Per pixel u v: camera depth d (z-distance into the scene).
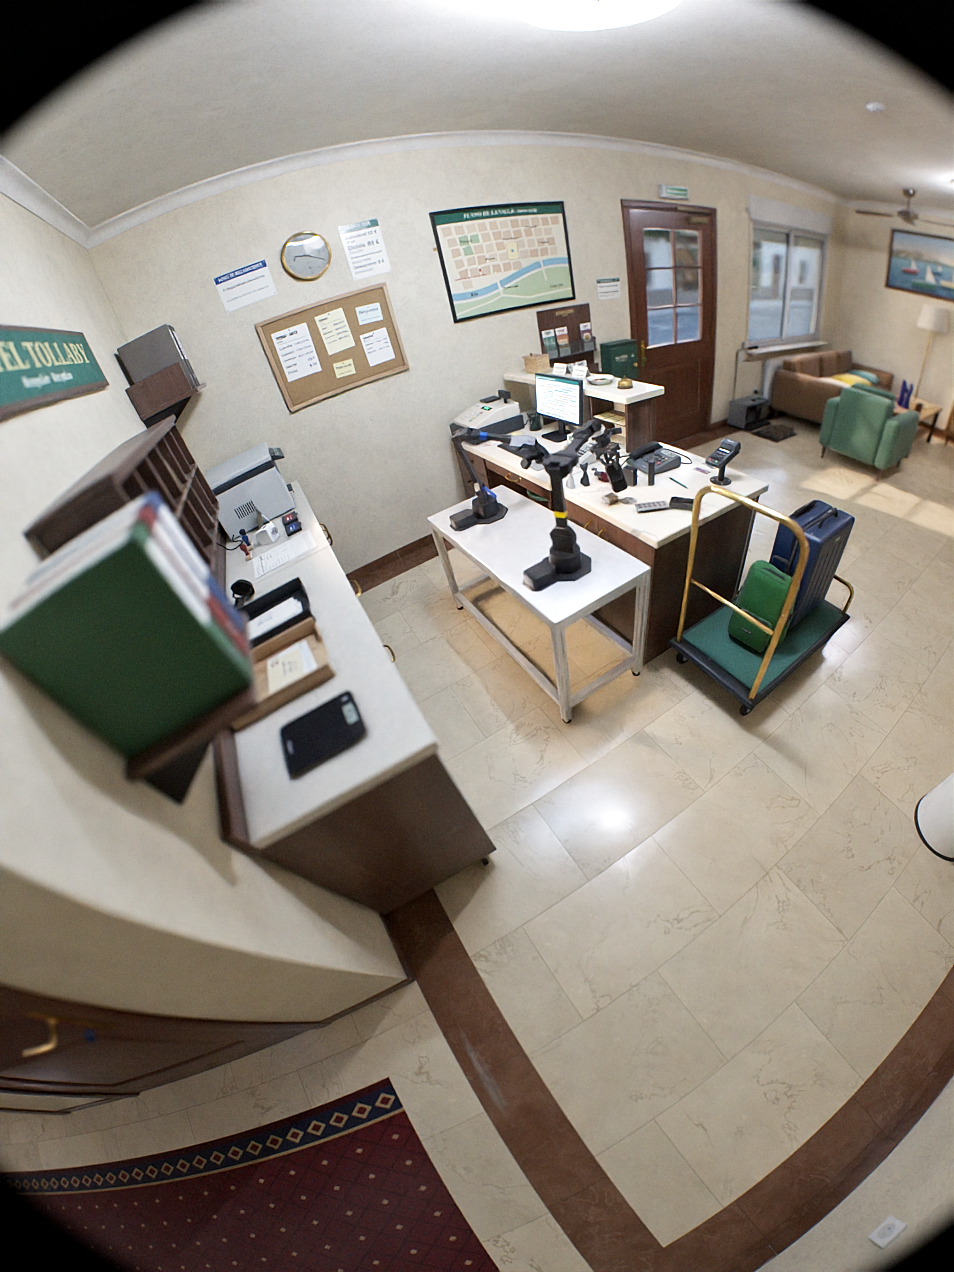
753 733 1.739
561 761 1.841
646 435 2.117
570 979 1.249
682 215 2.392
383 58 0.688
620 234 2.347
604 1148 0.849
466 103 1.160
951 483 2.838
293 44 0.487
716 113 1.259
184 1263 0.481
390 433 2.608
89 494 0.567
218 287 1.578
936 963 0.926
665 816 1.584
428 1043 1.158
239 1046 1.016
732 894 1.325
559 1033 1.131
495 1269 0.591
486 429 2.523
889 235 2.671
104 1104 0.917
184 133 0.724
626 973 1.228
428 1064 1.108
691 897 1.355
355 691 1.096
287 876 0.975
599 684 1.915
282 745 0.991
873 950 1.044
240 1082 1.063
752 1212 0.592
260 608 1.447
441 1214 0.740
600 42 0.698
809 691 1.811
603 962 1.269
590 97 1.181
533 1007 1.204
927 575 2.142
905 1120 0.614
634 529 1.629
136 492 0.726
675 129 1.570
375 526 2.964
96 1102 0.871
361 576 3.139
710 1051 0.993
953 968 0.887
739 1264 0.471
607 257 2.438
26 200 0.520
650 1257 0.561
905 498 2.755
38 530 0.538
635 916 1.354
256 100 0.715
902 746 1.505
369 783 0.921
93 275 1.144
